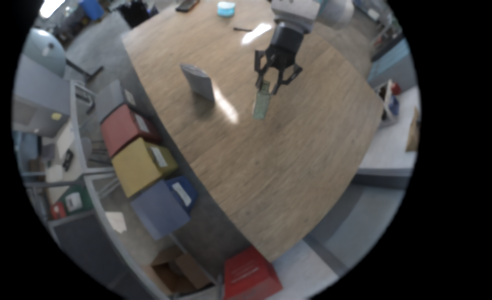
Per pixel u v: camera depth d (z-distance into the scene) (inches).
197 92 24.45
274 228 16.38
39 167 43.99
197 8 35.31
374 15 76.01
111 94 40.63
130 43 32.71
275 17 8.98
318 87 23.52
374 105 20.83
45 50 27.44
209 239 41.13
